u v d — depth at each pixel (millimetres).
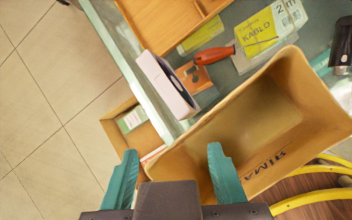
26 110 1797
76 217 1882
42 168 1874
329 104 272
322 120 348
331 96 251
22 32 1661
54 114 1733
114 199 183
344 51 395
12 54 1725
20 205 2032
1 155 1970
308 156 279
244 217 139
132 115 1204
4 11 1666
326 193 524
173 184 134
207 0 461
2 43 1729
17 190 2004
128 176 209
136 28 511
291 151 341
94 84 1591
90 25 1510
